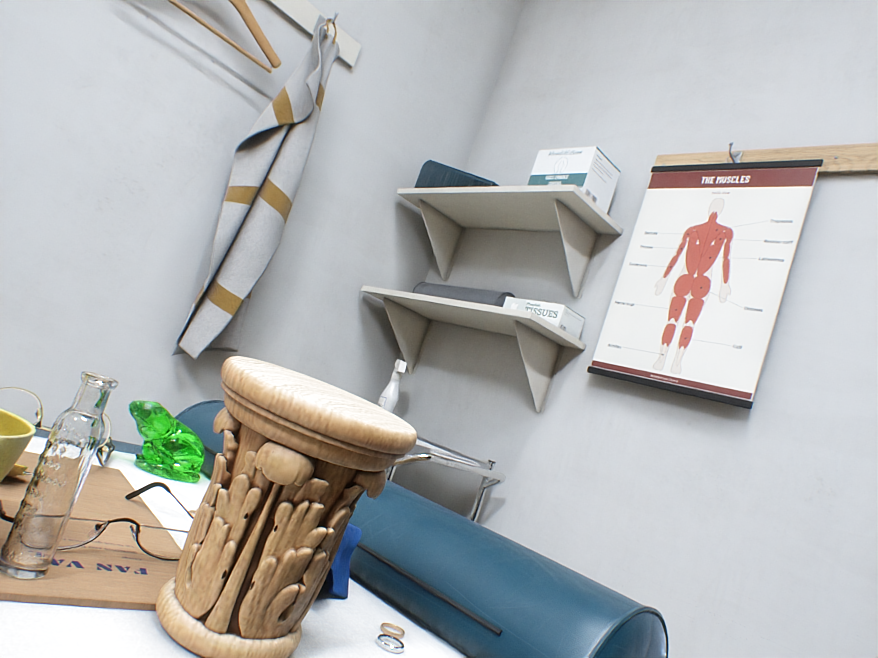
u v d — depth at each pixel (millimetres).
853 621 1216
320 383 427
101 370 1646
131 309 1673
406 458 1525
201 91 1709
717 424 1497
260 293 1913
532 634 456
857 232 1426
